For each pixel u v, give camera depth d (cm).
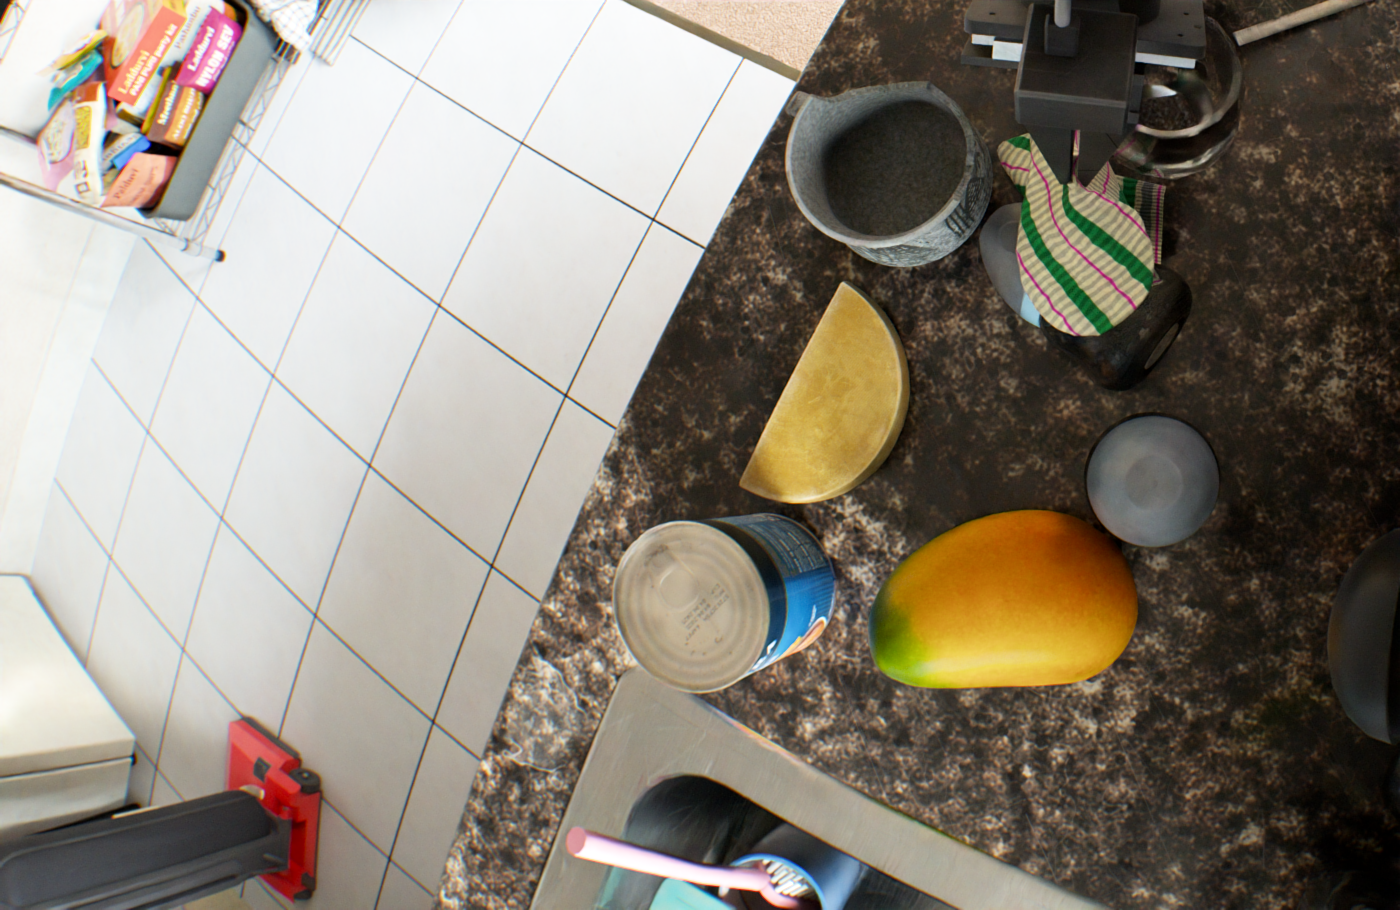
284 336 143.5
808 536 53.2
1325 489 55.6
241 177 152.3
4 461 116.0
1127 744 51.1
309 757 120.5
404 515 135.7
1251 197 60.6
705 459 55.2
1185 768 50.7
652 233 151.5
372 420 140.1
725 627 42.5
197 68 128.3
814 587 49.7
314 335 143.9
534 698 50.1
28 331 121.1
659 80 159.3
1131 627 48.1
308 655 126.4
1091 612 46.5
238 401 139.2
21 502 120.2
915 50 63.1
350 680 126.0
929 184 59.8
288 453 137.1
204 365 140.7
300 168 153.2
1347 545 54.7
